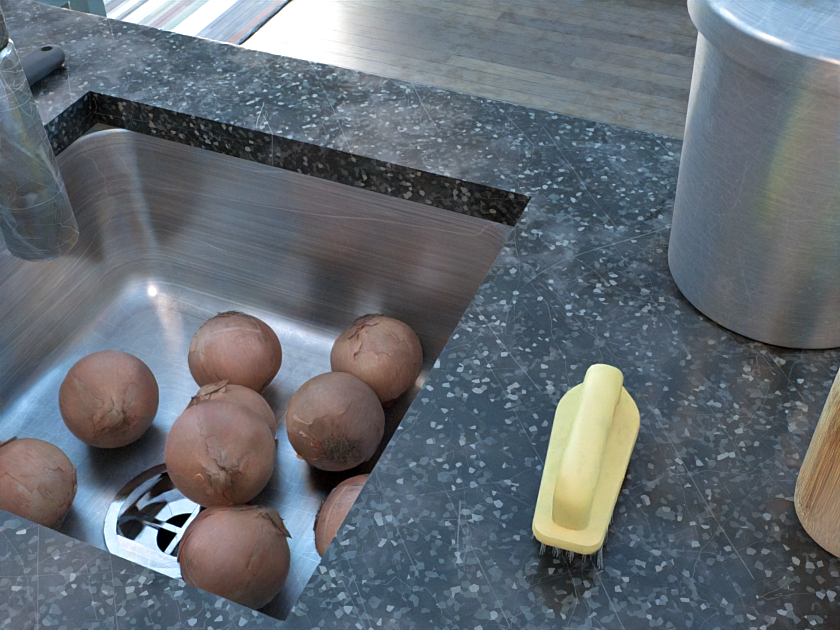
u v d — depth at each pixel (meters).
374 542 0.505
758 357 0.598
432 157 0.754
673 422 0.562
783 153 0.519
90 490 0.774
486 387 0.582
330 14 2.917
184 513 0.786
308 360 0.874
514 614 0.475
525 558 0.498
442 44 2.780
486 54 2.737
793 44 0.476
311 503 0.764
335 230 0.817
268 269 0.877
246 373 0.793
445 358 0.600
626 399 0.540
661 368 0.592
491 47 2.766
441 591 0.485
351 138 0.774
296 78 0.841
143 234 0.908
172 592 0.485
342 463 0.755
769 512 0.517
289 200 0.818
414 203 0.768
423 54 2.740
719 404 0.571
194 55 0.871
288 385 0.853
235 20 2.881
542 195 0.718
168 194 0.871
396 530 0.511
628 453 0.514
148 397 0.779
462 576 0.491
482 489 0.529
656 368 0.592
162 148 0.840
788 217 0.541
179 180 0.855
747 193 0.548
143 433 0.793
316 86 0.831
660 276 0.653
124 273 0.924
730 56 0.505
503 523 0.513
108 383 0.761
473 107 0.805
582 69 2.674
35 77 0.830
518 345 0.607
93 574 0.493
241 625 0.472
